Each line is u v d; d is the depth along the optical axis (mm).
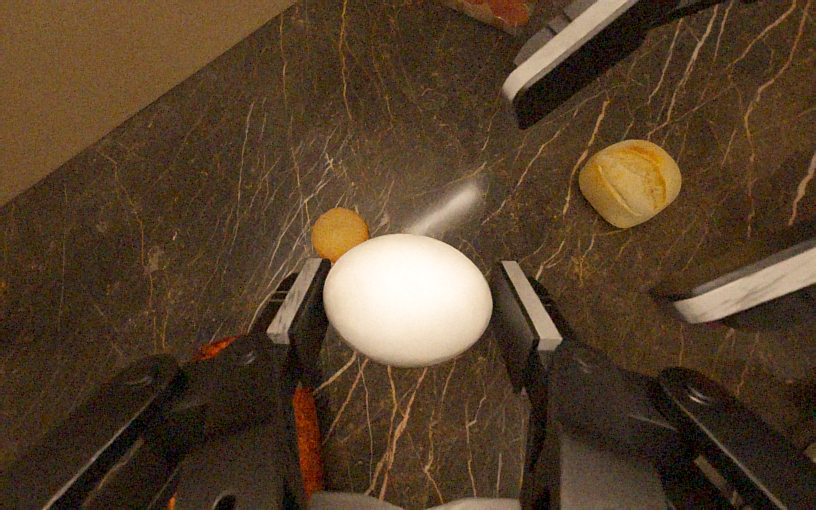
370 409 307
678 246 313
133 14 345
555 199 337
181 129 411
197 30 394
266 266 353
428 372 309
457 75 386
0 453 334
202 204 381
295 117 397
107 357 347
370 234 349
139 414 52
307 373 80
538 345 69
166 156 403
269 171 382
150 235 378
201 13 383
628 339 298
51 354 355
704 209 318
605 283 312
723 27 364
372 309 77
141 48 373
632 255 315
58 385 346
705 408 52
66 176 412
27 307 373
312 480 261
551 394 56
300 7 439
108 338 353
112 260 376
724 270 59
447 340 81
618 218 304
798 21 356
